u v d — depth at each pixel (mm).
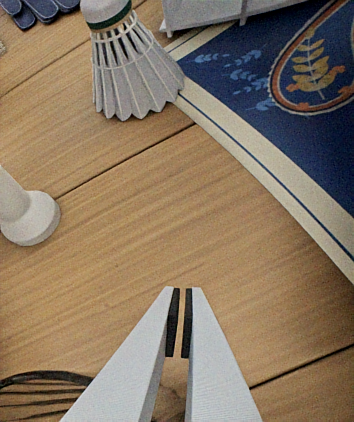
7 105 275
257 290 152
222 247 165
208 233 170
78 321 194
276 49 172
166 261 178
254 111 170
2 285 226
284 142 159
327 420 125
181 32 208
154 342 60
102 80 192
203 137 183
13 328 213
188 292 98
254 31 181
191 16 197
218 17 187
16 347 209
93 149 218
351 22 157
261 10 175
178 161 187
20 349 207
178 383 160
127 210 196
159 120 199
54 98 249
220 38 191
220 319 158
